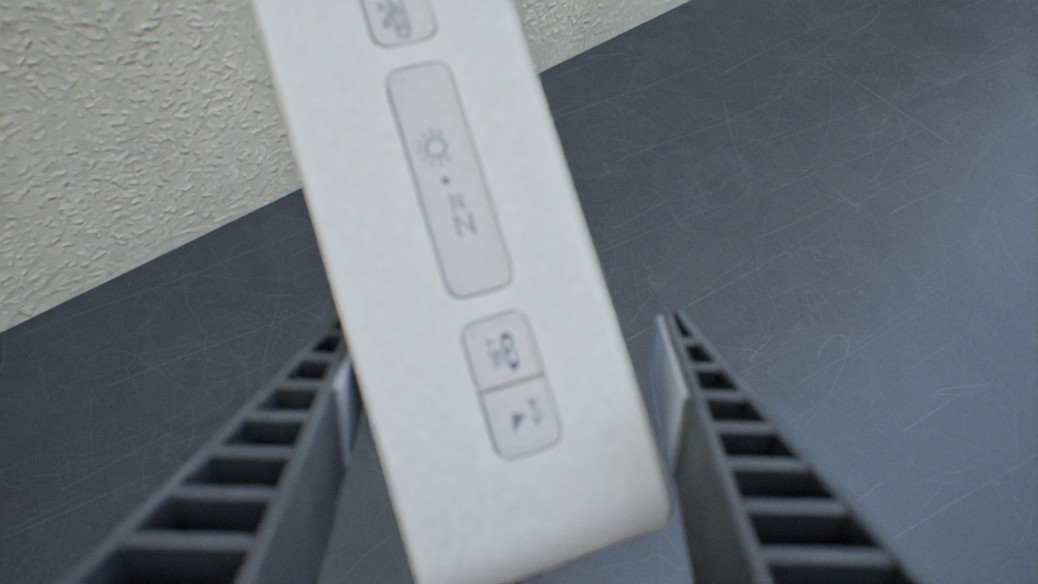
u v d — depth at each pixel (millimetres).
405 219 130
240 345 396
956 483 349
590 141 485
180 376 386
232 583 94
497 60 137
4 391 381
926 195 456
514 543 125
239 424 112
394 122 133
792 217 446
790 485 107
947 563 328
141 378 385
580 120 497
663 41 546
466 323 129
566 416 130
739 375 384
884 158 474
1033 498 345
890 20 559
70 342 398
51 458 360
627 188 461
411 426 125
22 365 390
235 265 428
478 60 137
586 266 134
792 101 507
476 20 138
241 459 106
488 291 132
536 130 137
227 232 442
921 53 536
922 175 465
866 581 92
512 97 137
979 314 405
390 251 129
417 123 133
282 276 423
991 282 417
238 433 112
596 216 448
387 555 332
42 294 548
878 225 442
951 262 425
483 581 125
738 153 478
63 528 340
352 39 134
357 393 136
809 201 453
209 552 91
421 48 136
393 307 128
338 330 137
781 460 107
